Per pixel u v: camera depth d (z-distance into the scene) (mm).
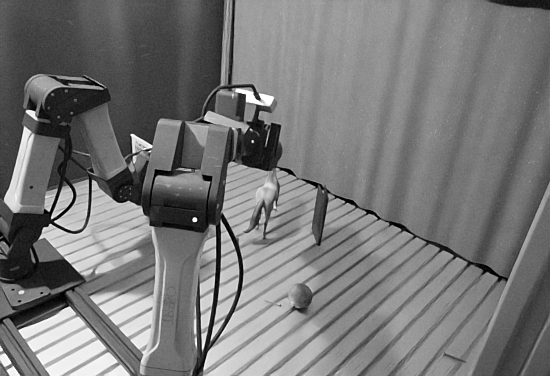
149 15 1355
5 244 903
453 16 1071
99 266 1045
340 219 1325
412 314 1002
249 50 1545
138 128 1477
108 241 1131
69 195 1302
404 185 1287
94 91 858
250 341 907
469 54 1063
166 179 547
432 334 954
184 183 545
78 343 849
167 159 553
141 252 1104
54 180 1336
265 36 1486
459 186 1177
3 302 872
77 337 861
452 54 1088
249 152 924
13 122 1188
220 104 832
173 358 572
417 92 1177
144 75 1423
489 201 1125
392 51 1187
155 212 544
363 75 1273
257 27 1502
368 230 1287
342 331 938
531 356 135
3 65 1120
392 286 1080
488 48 1039
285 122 1523
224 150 558
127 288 990
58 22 1180
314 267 1116
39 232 901
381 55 1218
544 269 127
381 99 1245
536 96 1000
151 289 994
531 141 1036
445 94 1124
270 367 842
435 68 1137
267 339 900
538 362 134
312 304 1000
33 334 858
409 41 1157
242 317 946
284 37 1440
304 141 1477
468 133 1124
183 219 543
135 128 1468
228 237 1194
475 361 149
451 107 1124
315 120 1440
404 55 1177
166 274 557
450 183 1190
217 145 560
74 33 1226
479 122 1098
